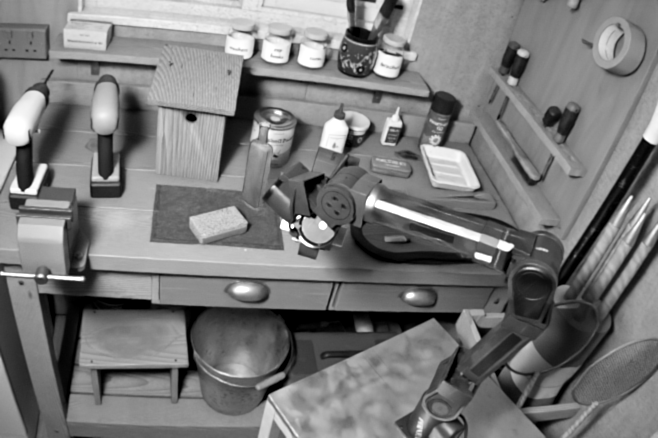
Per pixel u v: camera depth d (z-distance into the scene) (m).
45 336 1.304
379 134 1.734
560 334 1.100
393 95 1.697
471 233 0.730
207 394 1.665
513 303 0.726
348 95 1.674
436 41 1.602
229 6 1.497
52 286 1.212
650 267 1.065
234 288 1.265
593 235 1.085
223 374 1.515
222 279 1.258
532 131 1.478
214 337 1.759
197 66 1.284
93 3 1.407
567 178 1.325
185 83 1.243
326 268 1.245
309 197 0.816
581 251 1.116
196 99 1.222
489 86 1.725
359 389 1.028
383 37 1.515
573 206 1.298
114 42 1.406
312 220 0.843
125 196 1.273
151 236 1.192
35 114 1.080
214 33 1.466
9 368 1.385
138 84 1.524
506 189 1.625
